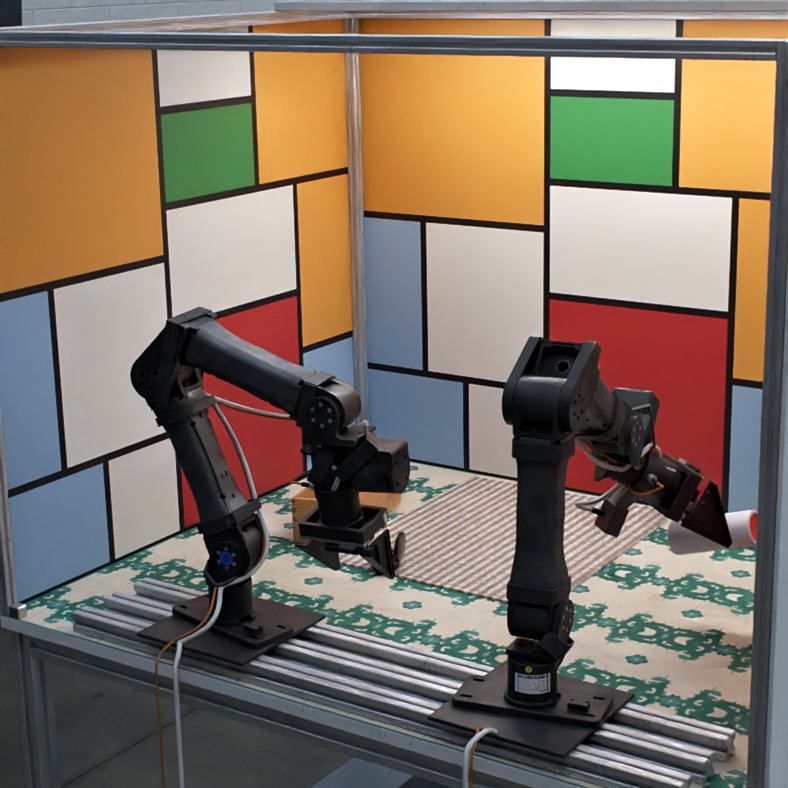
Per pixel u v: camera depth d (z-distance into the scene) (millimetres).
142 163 2498
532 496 1903
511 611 1936
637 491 2191
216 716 3907
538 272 2799
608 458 2123
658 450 2185
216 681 2143
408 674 2075
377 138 2925
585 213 2720
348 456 2055
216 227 2665
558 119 2708
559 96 2697
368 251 2994
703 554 2549
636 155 2643
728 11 2483
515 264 2821
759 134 2516
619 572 2482
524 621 1930
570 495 2828
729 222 2578
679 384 2695
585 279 2750
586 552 2556
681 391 2696
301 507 2608
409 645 2234
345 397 2055
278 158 2779
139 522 2601
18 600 2398
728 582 2433
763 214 2543
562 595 1929
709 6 2285
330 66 2868
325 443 2053
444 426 2988
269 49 1852
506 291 2844
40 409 2384
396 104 2885
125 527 2575
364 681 2097
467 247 2869
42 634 2324
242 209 2715
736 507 2687
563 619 1927
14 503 2365
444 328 2938
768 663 1671
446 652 2209
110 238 2460
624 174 2663
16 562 2384
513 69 2735
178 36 1924
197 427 2151
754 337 2599
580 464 2840
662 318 2684
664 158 2616
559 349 1951
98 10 6231
